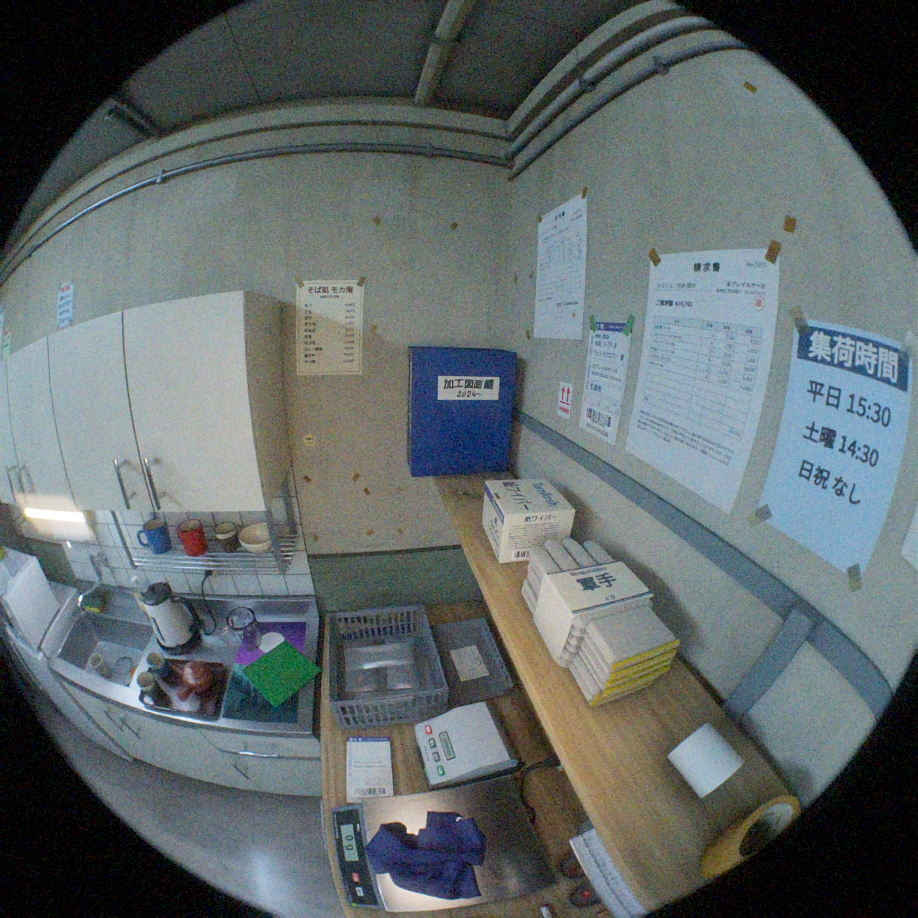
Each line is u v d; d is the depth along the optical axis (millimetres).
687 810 151
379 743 700
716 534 339
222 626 994
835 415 189
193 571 977
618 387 515
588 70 382
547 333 729
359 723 730
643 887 73
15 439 405
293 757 757
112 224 543
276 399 795
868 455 154
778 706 200
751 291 264
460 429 844
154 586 831
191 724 615
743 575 285
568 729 272
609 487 553
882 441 137
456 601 1283
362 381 930
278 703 762
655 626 305
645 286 428
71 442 495
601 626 312
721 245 287
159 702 618
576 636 334
